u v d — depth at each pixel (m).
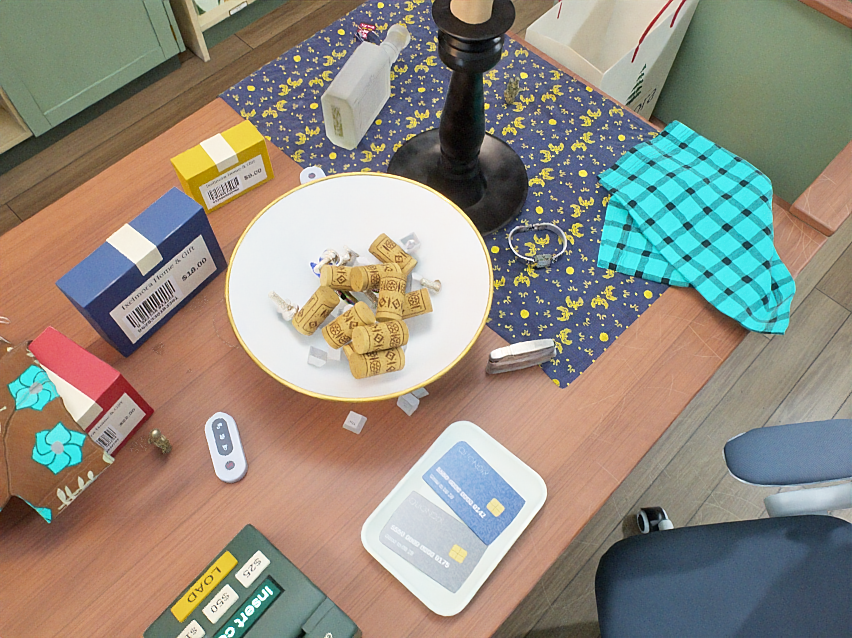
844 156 0.812
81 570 0.596
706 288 0.721
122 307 0.639
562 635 1.421
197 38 2.096
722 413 1.656
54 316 0.710
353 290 0.676
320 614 0.526
